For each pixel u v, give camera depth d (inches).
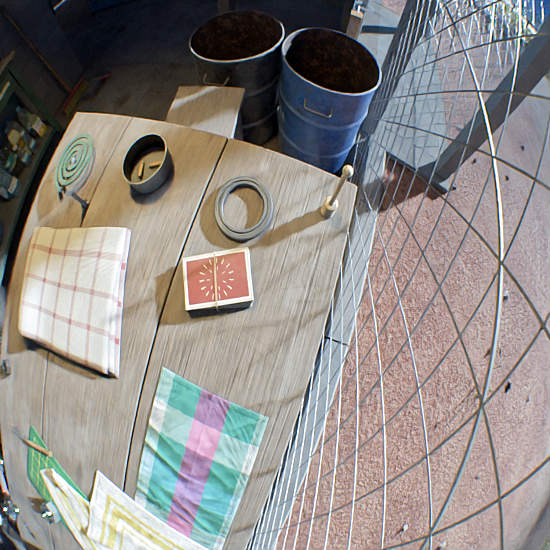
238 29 34.78
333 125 33.20
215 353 12.90
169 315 13.17
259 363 12.87
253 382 12.69
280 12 59.01
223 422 12.19
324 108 30.38
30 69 31.70
